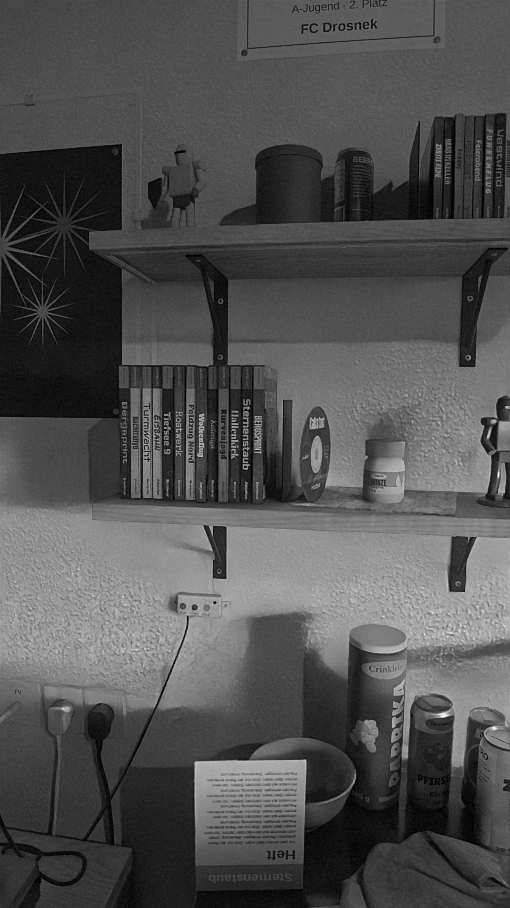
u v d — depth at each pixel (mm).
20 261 924
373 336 851
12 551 973
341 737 912
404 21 803
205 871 629
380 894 601
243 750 940
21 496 961
